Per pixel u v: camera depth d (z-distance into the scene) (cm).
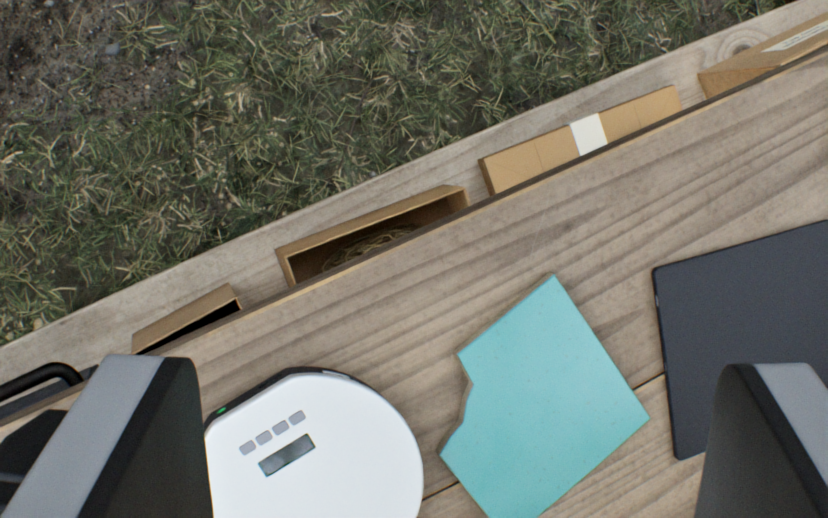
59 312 133.4
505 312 58.5
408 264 57.2
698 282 62.0
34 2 127.8
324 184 142.3
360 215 120.2
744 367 7.4
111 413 6.6
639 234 61.2
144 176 135.0
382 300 56.9
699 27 157.0
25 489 5.6
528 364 58.9
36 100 129.5
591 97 127.1
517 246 58.9
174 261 137.4
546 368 59.3
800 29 130.7
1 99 128.0
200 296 115.7
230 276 116.5
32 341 110.4
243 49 136.3
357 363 56.9
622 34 152.6
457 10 145.2
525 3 148.0
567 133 123.9
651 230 61.4
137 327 113.9
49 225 131.8
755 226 63.7
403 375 57.8
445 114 145.8
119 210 134.2
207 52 135.6
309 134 140.9
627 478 62.9
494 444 58.9
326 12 139.8
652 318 62.1
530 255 59.2
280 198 140.7
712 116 61.9
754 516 6.7
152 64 133.6
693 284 61.9
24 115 128.9
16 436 7.0
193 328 110.1
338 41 140.7
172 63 134.4
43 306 132.6
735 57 130.5
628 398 61.2
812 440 6.2
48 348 111.1
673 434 63.0
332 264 116.8
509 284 59.0
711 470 7.9
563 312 59.2
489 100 148.0
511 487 59.5
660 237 61.6
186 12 134.2
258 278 117.4
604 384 60.6
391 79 143.5
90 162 132.6
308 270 118.6
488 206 58.3
